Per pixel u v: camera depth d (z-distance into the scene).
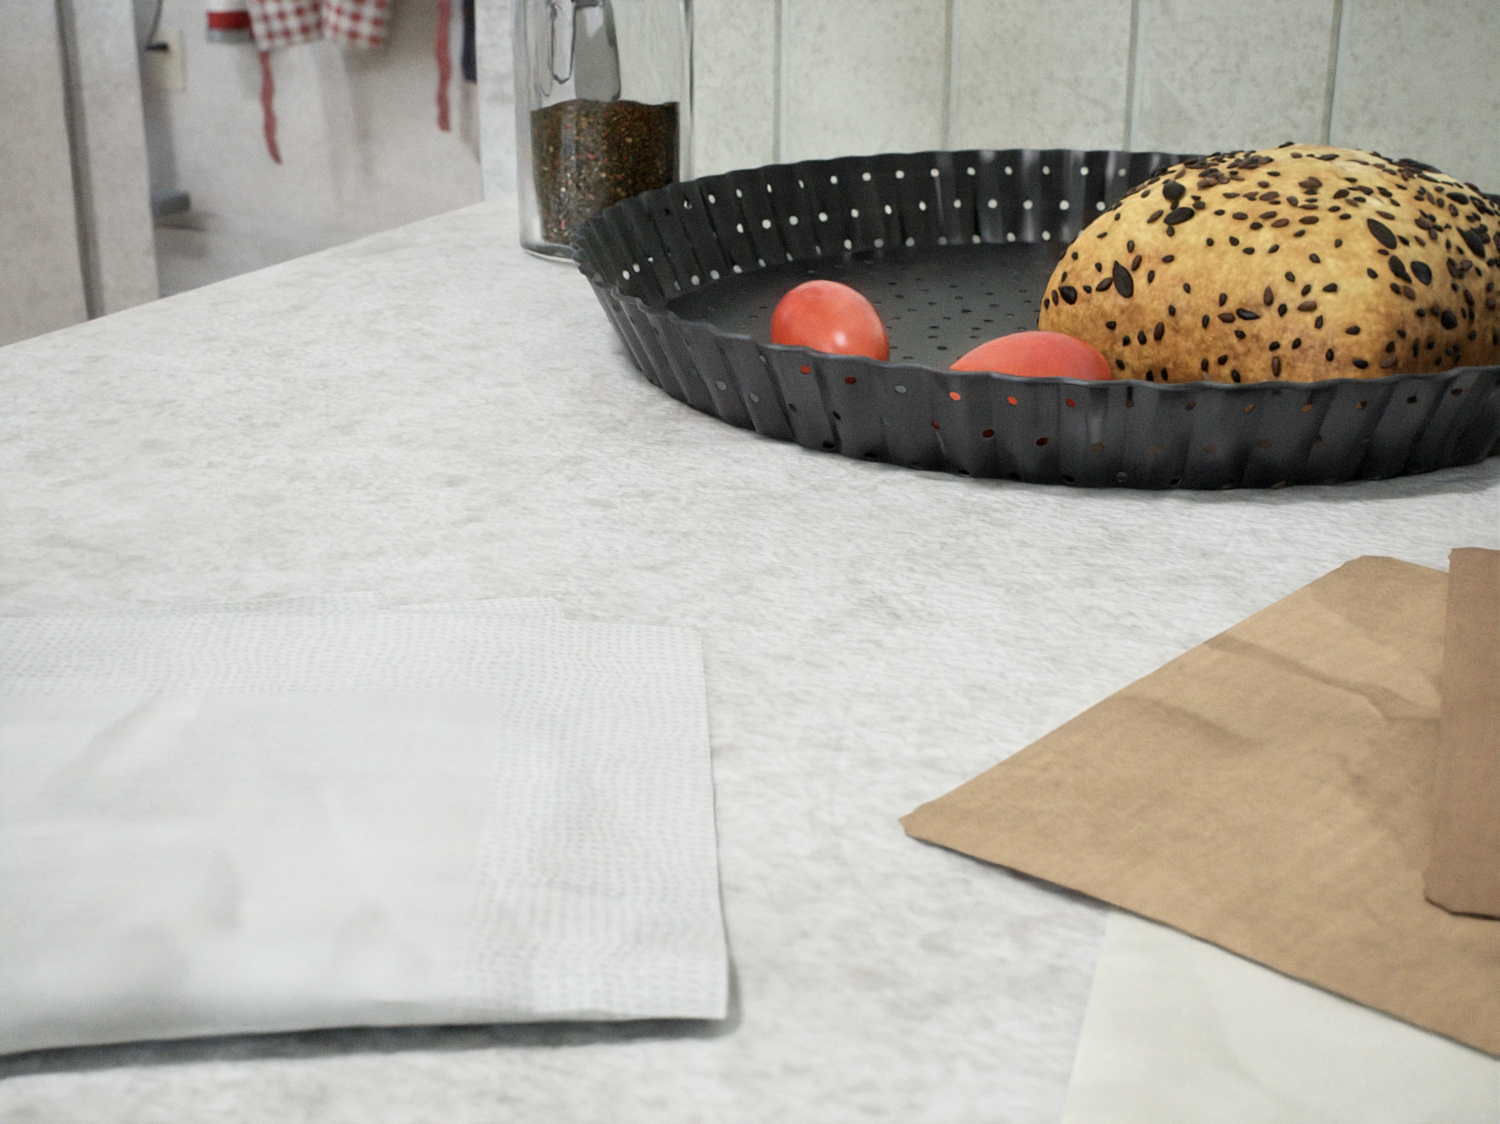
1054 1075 0.230
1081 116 0.686
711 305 0.544
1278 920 0.254
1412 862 0.269
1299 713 0.309
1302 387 0.391
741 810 0.287
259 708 0.307
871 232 0.609
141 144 2.517
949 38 0.700
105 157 2.469
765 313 0.536
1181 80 0.667
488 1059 0.232
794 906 0.263
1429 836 0.275
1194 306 0.452
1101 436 0.402
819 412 0.426
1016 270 0.581
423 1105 0.224
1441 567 0.373
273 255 3.975
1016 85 0.693
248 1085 0.228
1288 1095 0.224
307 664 0.322
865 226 0.609
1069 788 0.288
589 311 0.543
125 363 0.496
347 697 0.310
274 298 0.555
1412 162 0.482
